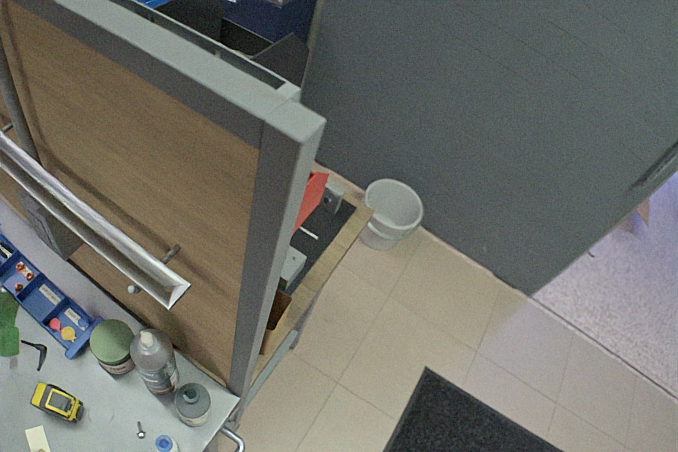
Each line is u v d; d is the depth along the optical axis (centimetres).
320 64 195.3
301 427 164.0
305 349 182.0
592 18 125.2
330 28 179.8
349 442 165.1
